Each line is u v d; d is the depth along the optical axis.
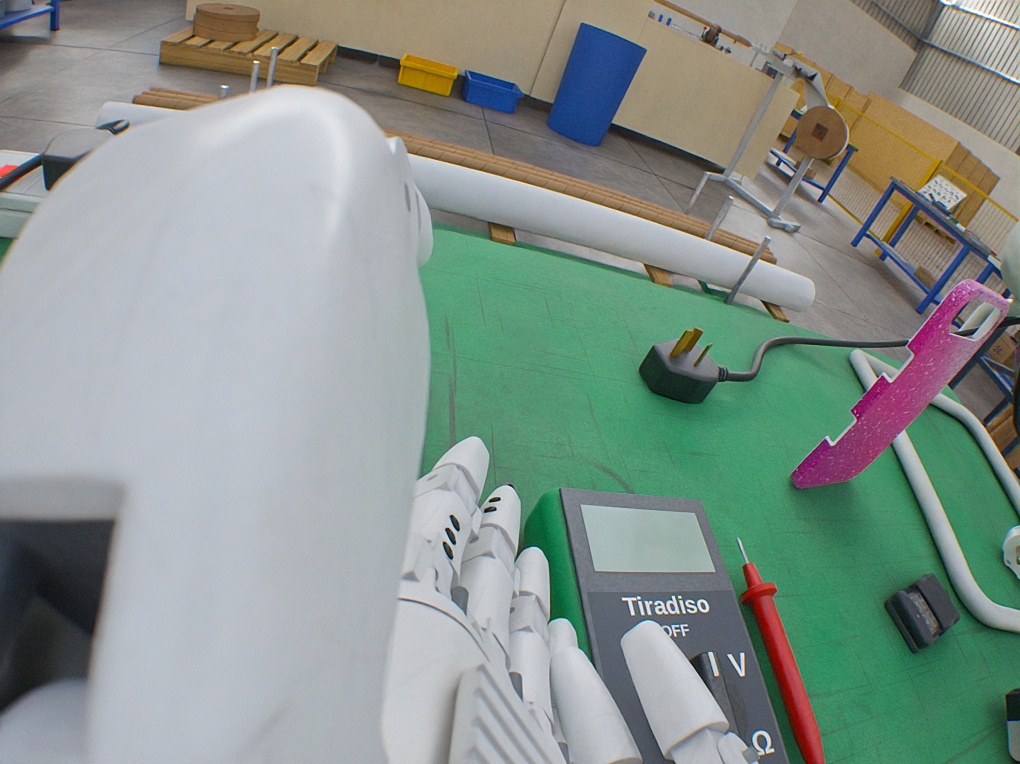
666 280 1.995
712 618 0.182
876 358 0.524
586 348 0.343
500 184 1.752
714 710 0.091
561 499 0.203
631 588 0.182
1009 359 3.286
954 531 0.338
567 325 0.355
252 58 2.757
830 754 0.183
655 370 0.327
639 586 0.184
